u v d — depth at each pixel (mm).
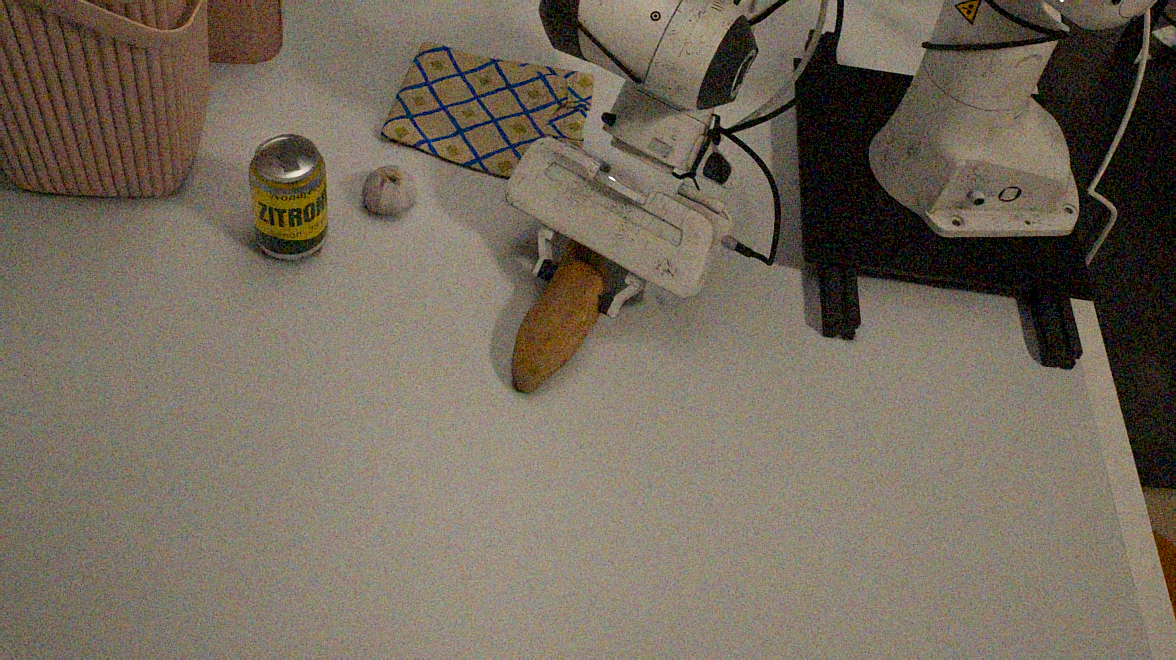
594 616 958
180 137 1131
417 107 1304
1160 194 2492
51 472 975
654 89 1025
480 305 1148
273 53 1310
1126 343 2203
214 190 1198
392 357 1095
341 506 990
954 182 1228
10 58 1012
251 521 971
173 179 1159
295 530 971
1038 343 1211
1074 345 1180
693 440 1080
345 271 1153
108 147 1099
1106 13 1006
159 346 1068
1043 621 1009
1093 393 1185
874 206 1262
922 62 1221
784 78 1438
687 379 1124
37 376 1031
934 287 1246
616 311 1123
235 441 1016
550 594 965
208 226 1166
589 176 1121
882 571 1020
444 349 1109
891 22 1543
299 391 1057
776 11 1525
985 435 1129
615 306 1113
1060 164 1246
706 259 1093
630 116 1093
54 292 1091
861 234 1232
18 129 1079
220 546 953
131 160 1117
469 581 963
